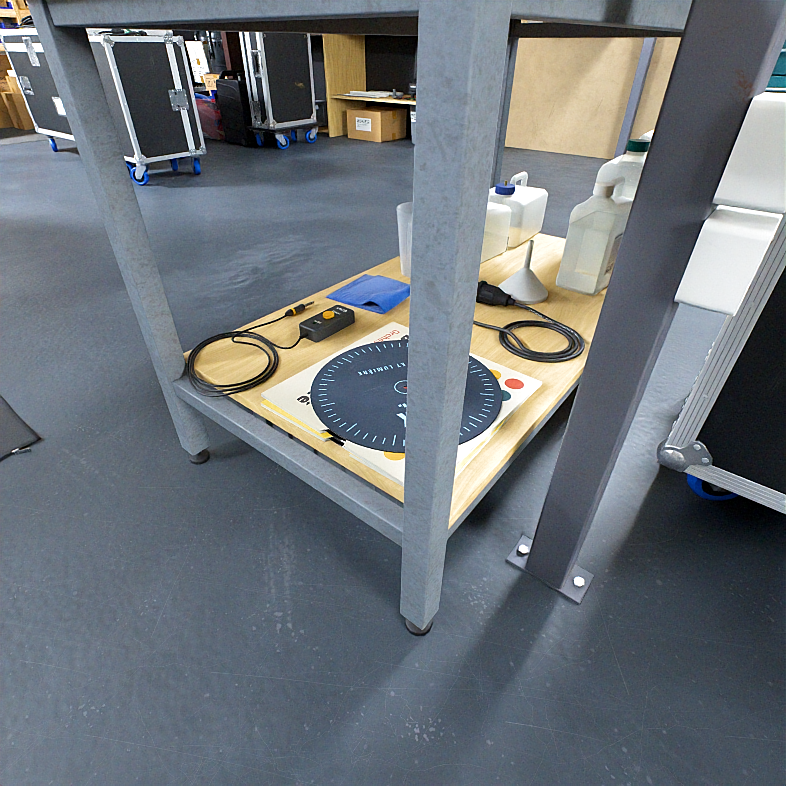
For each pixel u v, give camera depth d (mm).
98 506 849
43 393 1123
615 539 796
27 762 546
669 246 412
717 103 350
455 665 633
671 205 398
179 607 697
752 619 685
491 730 573
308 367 814
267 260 1818
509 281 1036
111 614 688
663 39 2965
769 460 659
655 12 466
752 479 686
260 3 341
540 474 916
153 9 413
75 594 713
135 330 1371
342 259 1829
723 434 682
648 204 408
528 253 1000
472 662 637
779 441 640
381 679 619
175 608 696
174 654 644
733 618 687
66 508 845
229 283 1642
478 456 639
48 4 511
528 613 692
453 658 641
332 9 308
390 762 548
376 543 788
